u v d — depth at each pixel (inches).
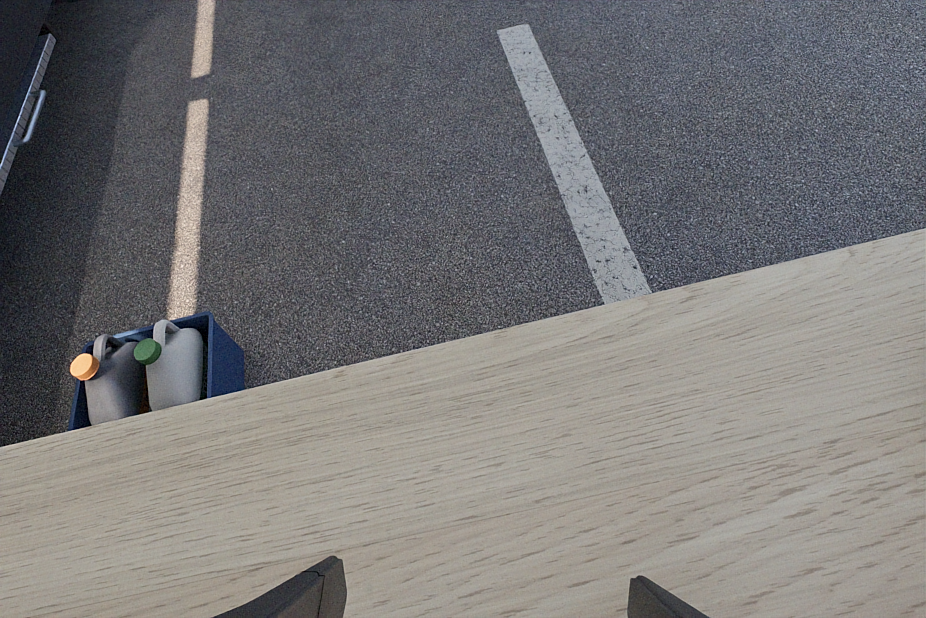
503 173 58.42
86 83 83.97
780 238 48.30
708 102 58.60
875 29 59.96
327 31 79.65
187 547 11.80
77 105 81.03
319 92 72.05
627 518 10.58
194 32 86.44
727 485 10.58
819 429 10.82
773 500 10.30
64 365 55.07
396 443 12.22
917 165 49.78
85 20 95.50
